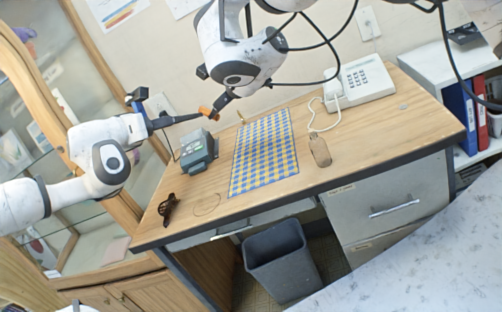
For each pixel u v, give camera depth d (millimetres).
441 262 587
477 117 859
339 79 1001
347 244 832
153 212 941
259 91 1165
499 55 357
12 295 1404
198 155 1031
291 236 1336
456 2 930
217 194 853
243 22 1037
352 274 686
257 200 745
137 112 796
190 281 969
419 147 632
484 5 326
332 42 1057
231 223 823
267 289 1248
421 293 557
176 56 1109
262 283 1223
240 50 604
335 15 1008
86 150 680
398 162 649
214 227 778
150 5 1015
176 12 1023
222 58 598
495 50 358
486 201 629
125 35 1073
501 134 927
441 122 656
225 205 791
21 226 557
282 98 1176
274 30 630
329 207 757
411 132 683
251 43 610
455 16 954
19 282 1446
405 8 968
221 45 602
